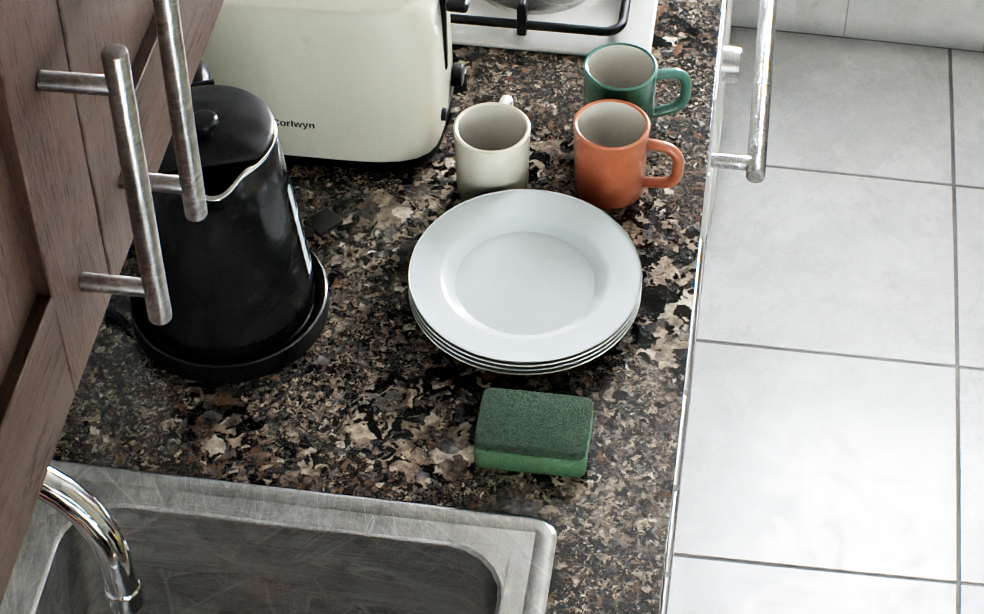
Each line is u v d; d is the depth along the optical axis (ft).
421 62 6.172
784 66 11.444
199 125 5.421
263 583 5.680
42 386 3.078
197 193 3.364
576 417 5.628
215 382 5.840
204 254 5.560
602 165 6.190
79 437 5.711
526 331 5.901
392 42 6.077
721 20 6.986
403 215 6.323
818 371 9.875
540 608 5.303
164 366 5.871
